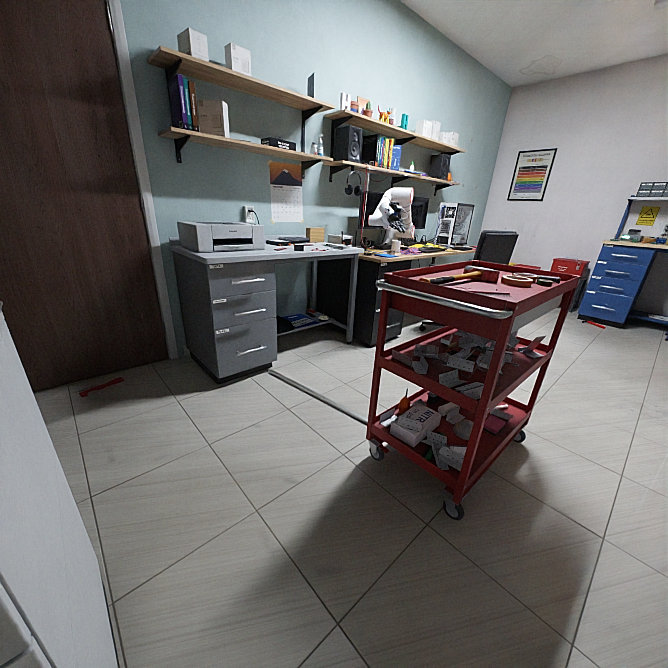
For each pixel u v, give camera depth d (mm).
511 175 4380
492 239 2310
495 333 900
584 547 1091
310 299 2898
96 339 1890
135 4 1549
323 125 2456
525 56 3338
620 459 1508
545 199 4153
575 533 1138
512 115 4214
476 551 1059
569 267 3851
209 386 1930
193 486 1245
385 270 2381
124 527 1076
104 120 1608
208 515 1132
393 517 1161
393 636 835
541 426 1719
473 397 1006
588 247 3936
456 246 3542
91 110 1565
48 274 1652
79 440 1451
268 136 2195
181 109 1625
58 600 405
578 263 3777
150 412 1664
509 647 826
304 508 1178
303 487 1266
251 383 1985
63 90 1481
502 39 3044
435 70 3090
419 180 3353
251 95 2037
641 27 2747
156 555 996
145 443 1451
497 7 2586
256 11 1906
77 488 1211
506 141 4333
